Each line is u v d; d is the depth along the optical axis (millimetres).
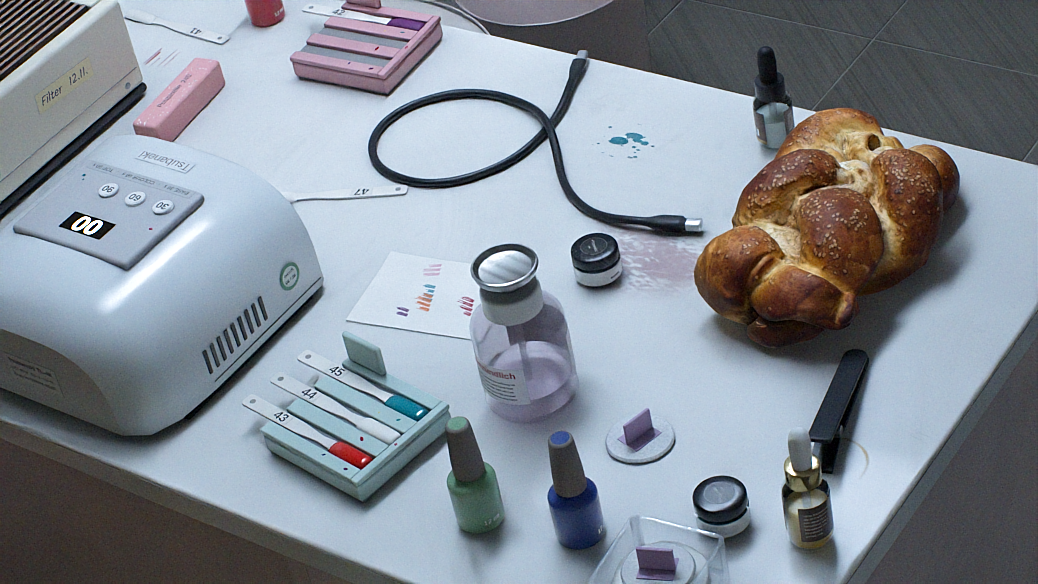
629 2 2789
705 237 1617
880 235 1505
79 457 1564
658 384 1508
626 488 1439
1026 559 1693
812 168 1539
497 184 1708
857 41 3115
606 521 1419
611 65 1802
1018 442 1612
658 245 1618
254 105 1847
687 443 1460
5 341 1567
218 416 1559
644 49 2863
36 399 1594
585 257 1582
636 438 1464
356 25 1872
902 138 1666
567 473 1371
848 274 1486
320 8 1905
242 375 1589
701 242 1613
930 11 3140
